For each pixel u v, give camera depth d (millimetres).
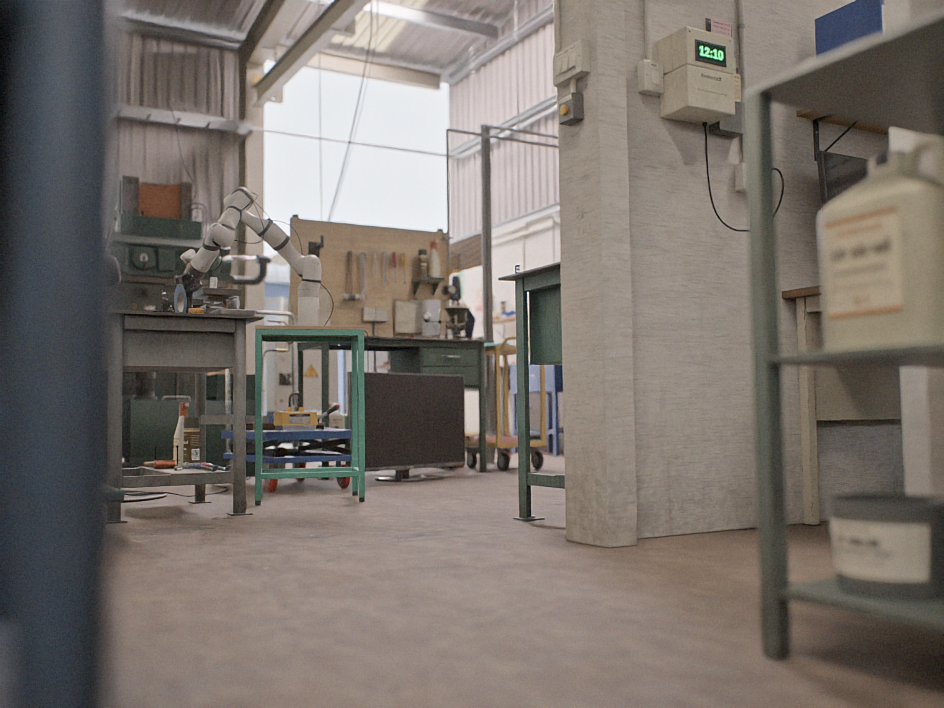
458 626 1598
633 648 1432
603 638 1498
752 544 2552
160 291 7383
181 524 3235
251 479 5644
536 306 3290
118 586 2032
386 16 10190
